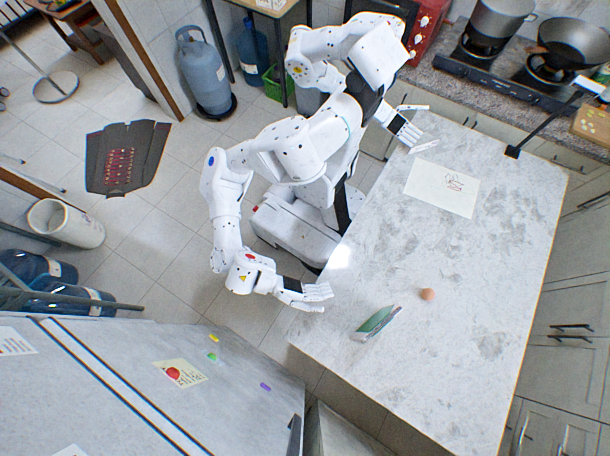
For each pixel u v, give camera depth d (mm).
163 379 522
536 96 1190
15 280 932
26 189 1464
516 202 1083
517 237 1022
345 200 1236
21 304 917
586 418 858
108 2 1370
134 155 2027
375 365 848
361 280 956
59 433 280
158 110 2228
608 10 1171
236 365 913
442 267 975
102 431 317
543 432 970
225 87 1970
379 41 525
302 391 1154
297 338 880
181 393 514
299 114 2210
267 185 1938
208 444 419
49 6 2087
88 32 2430
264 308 1597
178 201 1884
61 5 2093
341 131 598
